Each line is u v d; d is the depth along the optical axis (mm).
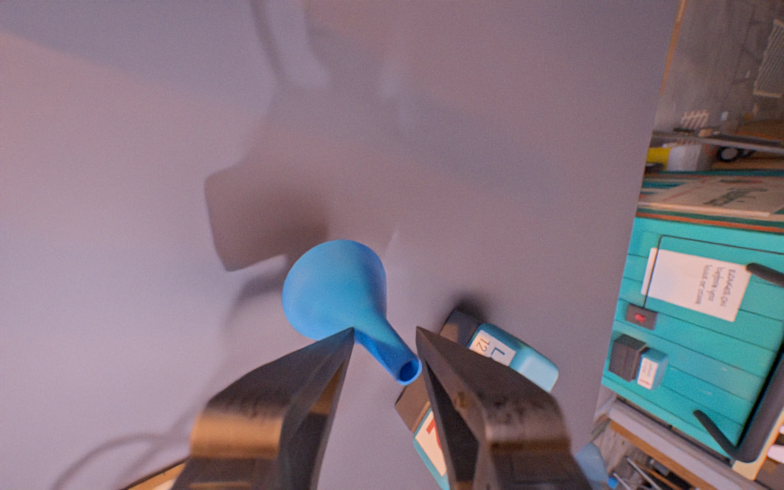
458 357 95
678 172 1500
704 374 743
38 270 113
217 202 137
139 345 136
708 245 679
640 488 4927
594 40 244
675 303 759
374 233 185
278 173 147
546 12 210
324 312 147
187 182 130
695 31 1839
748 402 684
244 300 155
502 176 230
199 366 152
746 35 2265
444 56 178
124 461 146
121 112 113
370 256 178
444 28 173
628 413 2841
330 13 141
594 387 457
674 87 1888
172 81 119
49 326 119
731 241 640
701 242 688
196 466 59
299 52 139
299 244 162
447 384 90
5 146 101
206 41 121
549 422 64
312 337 173
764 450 660
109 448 141
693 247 703
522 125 227
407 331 221
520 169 239
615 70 270
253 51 129
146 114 117
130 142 117
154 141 120
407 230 197
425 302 223
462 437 95
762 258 611
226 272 147
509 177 235
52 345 121
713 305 695
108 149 114
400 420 243
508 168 231
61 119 106
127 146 117
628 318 854
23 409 121
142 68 113
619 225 356
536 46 213
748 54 2386
